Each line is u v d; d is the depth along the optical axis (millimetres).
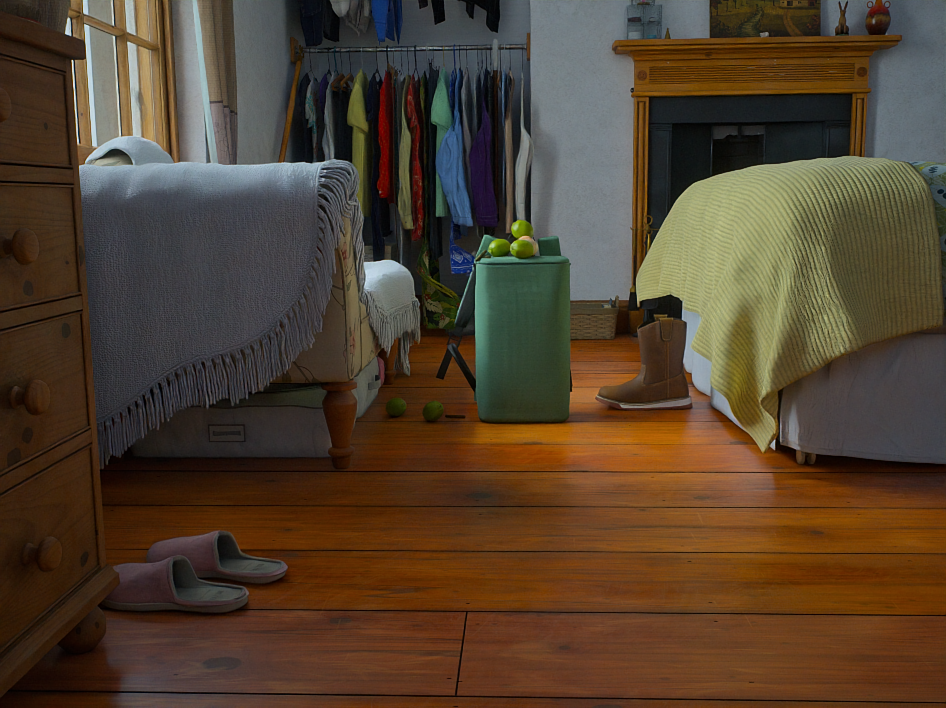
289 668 1440
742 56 4725
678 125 4901
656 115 4830
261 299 2270
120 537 2015
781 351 2308
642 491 2292
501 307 2936
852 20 4744
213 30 3311
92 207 2243
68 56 1387
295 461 2590
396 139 5000
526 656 1470
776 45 4638
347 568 1830
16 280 1259
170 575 1640
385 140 4793
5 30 1201
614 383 3639
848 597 1672
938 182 2372
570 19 4804
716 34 4731
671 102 4818
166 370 2303
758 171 2772
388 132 4821
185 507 2210
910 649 1479
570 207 4937
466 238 5322
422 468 2508
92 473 1475
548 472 2461
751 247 2430
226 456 2624
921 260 2310
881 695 1343
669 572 1793
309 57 5220
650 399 3171
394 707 1327
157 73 3441
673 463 2530
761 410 2405
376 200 4890
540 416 2990
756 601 1660
